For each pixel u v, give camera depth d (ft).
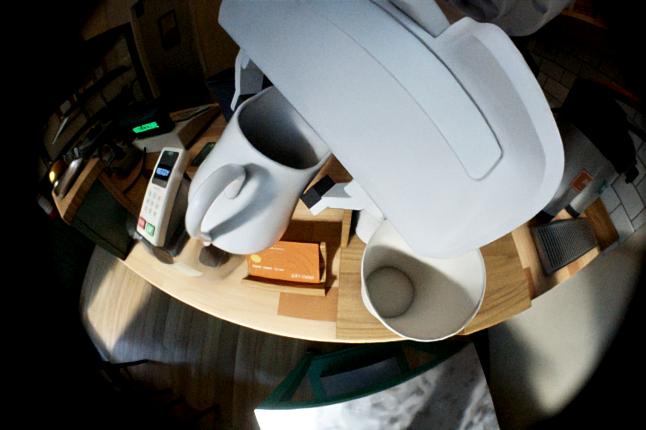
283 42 0.192
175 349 1.687
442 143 0.172
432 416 0.421
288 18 0.172
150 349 1.374
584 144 0.418
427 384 0.601
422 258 0.526
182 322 2.166
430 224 0.217
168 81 3.983
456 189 0.184
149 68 3.276
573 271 0.533
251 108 0.314
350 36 0.165
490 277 0.414
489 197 0.165
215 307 0.517
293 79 0.212
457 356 0.701
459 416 0.367
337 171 1.043
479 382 0.522
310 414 0.477
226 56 3.688
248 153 0.232
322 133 0.233
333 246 0.753
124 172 0.880
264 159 0.238
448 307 0.345
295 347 2.383
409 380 0.638
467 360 0.665
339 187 0.344
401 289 0.589
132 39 0.680
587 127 0.368
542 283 0.555
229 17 0.201
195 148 1.160
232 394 1.451
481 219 0.175
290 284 0.595
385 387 0.636
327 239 0.773
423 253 0.241
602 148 0.301
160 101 1.281
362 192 0.274
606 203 0.567
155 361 1.235
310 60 0.191
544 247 0.664
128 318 1.563
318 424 0.428
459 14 0.213
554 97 1.259
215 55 3.590
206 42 3.207
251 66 0.275
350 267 0.659
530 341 1.099
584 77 0.628
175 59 3.446
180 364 1.497
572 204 0.825
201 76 4.178
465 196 0.181
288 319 0.541
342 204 0.305
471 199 0.179
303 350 2.361
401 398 0.555
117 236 0.473
